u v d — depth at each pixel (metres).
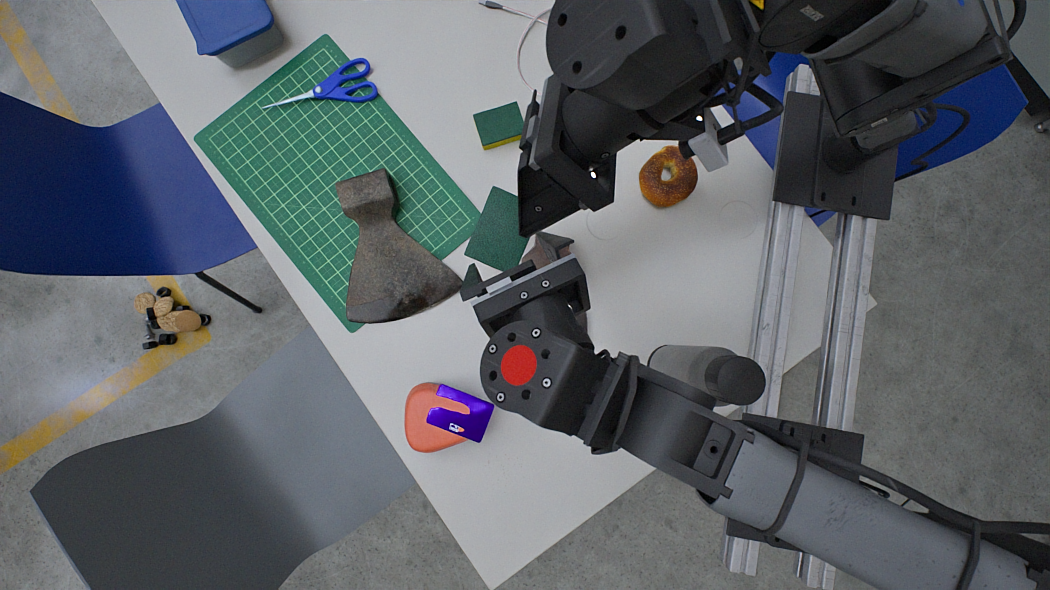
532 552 0.731
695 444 0.296
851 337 0.719
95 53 1.589
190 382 1.493
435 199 0.776
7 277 1.526
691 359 0.571
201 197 1.094
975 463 1.453
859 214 0.725
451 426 0.691
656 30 0.213
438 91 0.795
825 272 0.764
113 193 1.038
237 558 0.872
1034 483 1.446
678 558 1.436
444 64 0.799
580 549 1.440
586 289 0.408
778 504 0.284
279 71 0.797
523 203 0.390
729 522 0.687
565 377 0.277
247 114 0.791
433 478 0.741
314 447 1.044
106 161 1.053
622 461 0.741
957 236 1.513
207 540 0.850
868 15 0.276
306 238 0.773
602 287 0.765
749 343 0.752
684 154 0.355
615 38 0.226
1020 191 1.523
